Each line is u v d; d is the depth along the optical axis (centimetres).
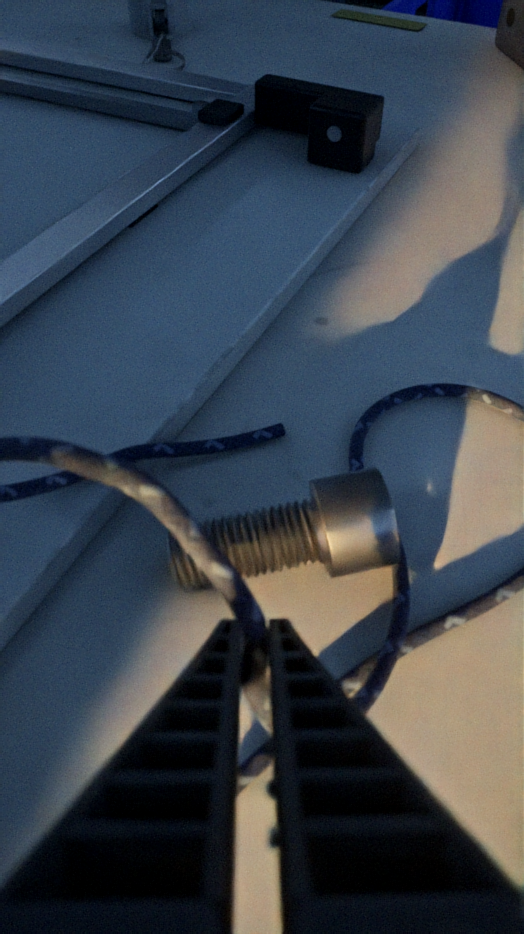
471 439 26.7
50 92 44.2
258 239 33.9
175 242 33.6
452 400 28.2
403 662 20.5
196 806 8.2
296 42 57.5
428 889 7.3
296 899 6.1
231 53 55.4
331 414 27.5
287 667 12.3
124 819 8.2
